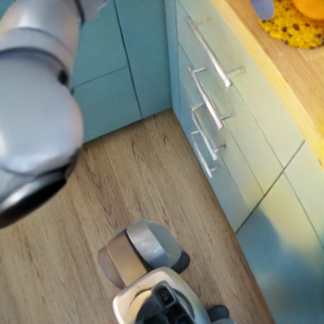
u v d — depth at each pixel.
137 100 1.214
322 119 0.392
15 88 0.176
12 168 0.164
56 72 0.209
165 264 0.583
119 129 1.434
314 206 0.501
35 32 0.207
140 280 0.483
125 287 0.534
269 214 0.724
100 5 0.291
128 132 1.426
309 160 0.465
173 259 0.610
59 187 0.217
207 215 1.281
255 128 0.616
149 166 1.366
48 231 1.301
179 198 1.312
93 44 0.873
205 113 0.906
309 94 0.405
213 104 0.805
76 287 1.219
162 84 1.172
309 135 0.407
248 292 1.170
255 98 0.562
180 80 1.021
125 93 1.133
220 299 1.170
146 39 0.937
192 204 1.300
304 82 0.411
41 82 0.187
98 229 1.291
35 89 0.182
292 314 0.814
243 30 0.459
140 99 1.201
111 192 1.339
